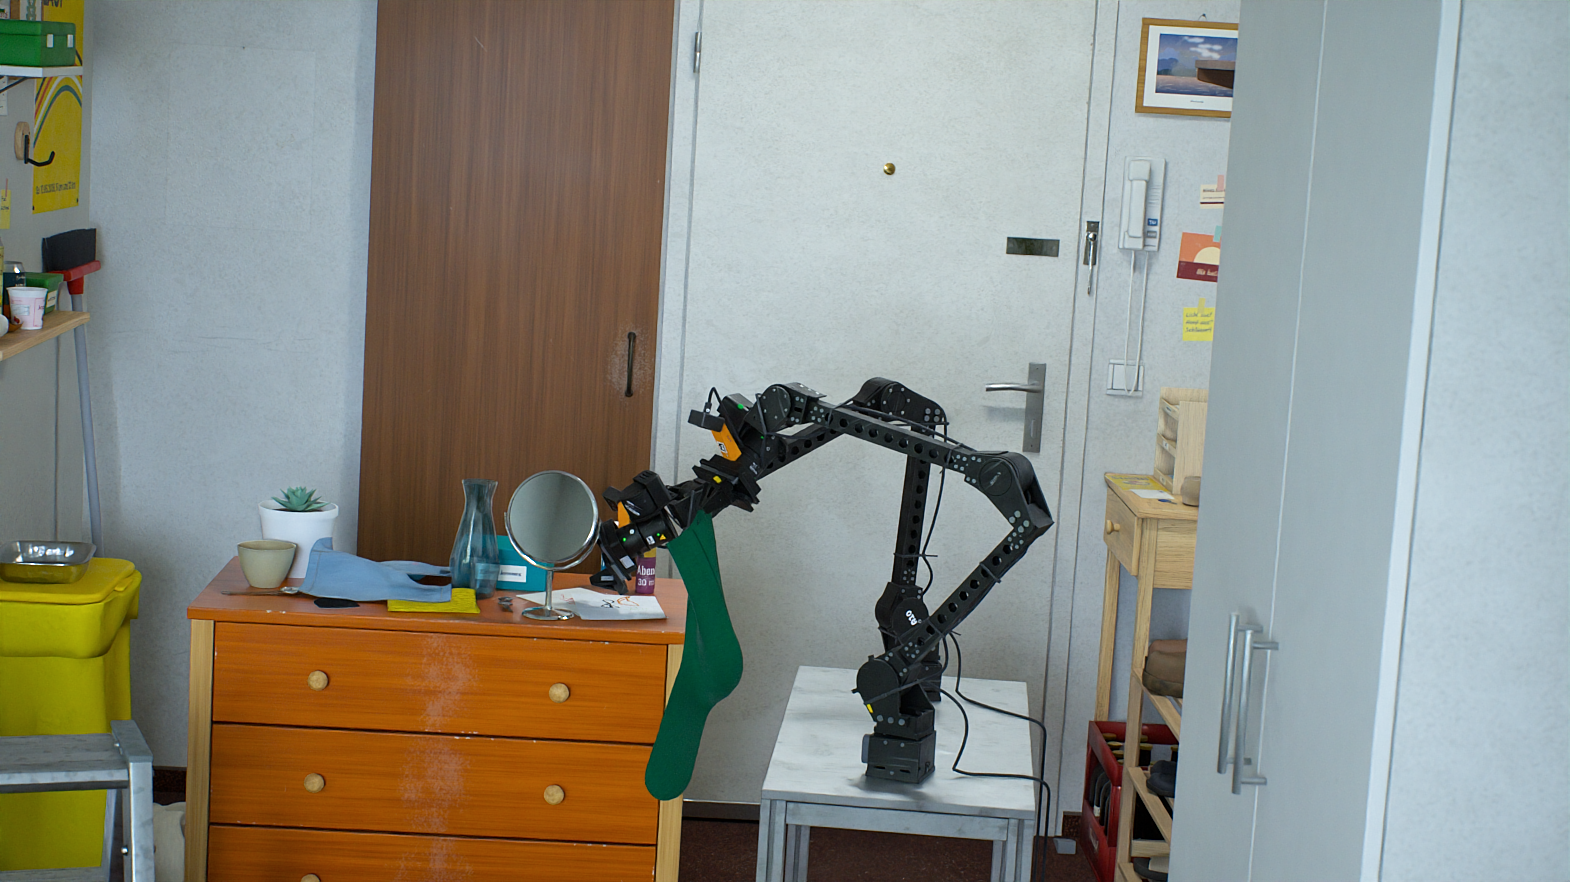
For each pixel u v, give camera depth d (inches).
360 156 240.19
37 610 195.09
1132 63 241.03
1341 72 117.70
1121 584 247.86
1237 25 240.15
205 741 180.51
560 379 242.02
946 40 239.20
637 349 241.83
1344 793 110.32
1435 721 106.08
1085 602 248.00
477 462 242.88
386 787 181.46
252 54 238.63
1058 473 245.11
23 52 190.48
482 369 241.68
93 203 240.10
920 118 240.12
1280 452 125.57
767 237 241.24
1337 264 116.50
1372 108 111.92
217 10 237.99
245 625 179.58
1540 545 105.19
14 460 218.15
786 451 175.95
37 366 224.14
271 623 179.97
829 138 240.14
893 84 239.62
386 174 238.93
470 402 242.08
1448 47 102.37
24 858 198.65
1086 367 244.38
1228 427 137.85
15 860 198.23
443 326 241.02
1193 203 243.00
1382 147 109.94
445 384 241.78
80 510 243.24
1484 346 103.99
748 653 246.67
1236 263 138.12
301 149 239.95
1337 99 118.16
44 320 204.64
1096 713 247.85
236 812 181.40
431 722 180.90
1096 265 243.07
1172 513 227.26
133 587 204.00
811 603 246.17
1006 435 244.47
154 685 246.55
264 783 181.17
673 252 241.78
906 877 235.56
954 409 243.98
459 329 241.10
